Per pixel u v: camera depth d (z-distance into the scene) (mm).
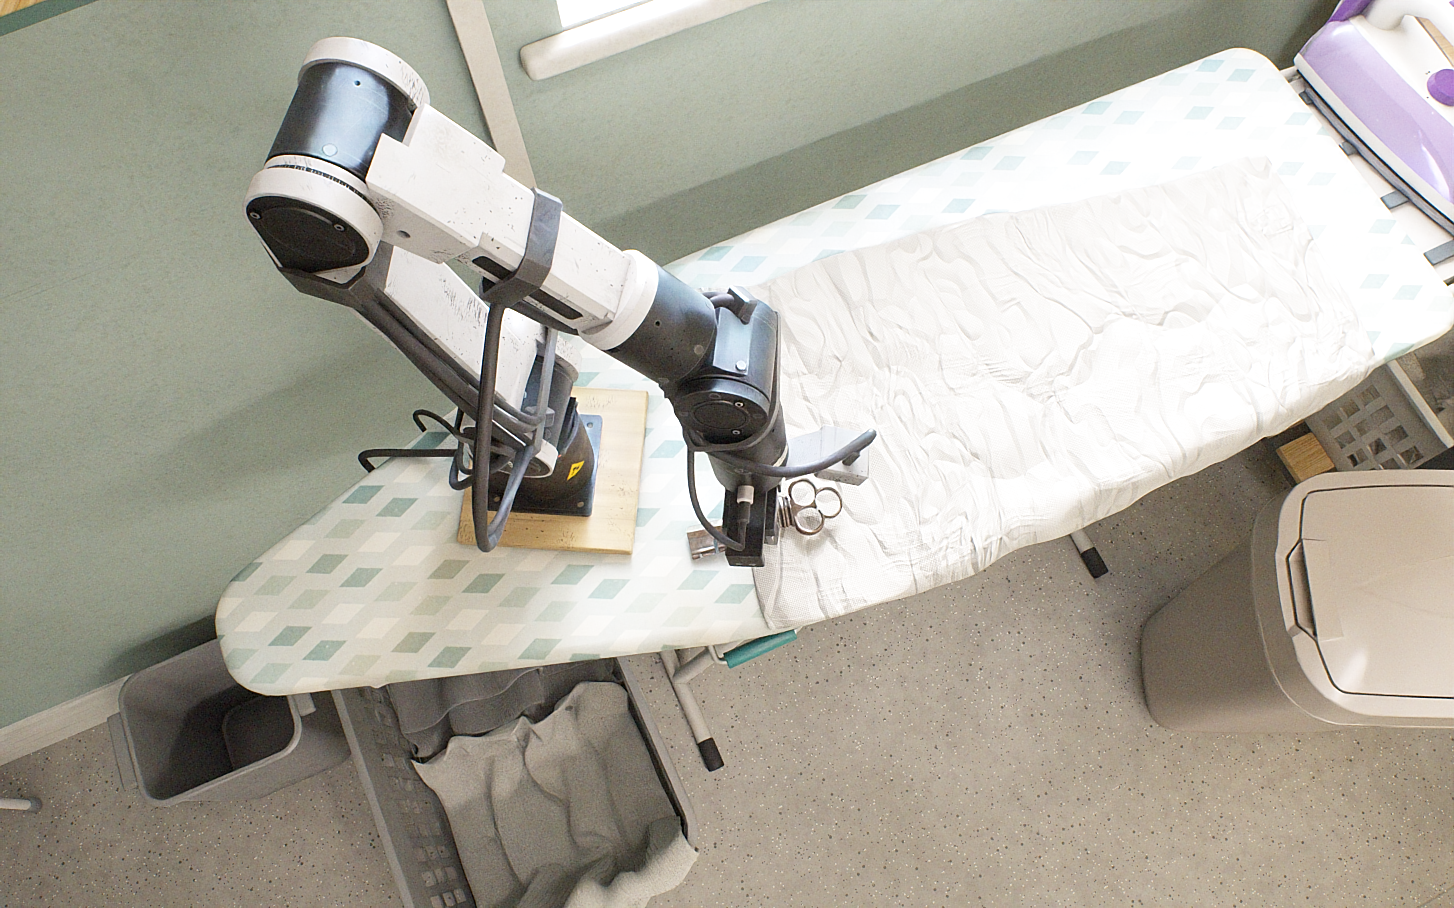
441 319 621
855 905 1576
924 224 958
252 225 479
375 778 1409
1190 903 1568
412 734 1623
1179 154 985
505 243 509
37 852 1611
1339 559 1148
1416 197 983
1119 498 875
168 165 766
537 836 1609
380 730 1520
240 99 742
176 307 908
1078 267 939
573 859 1596
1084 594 1745
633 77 900
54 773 1655
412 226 487
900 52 1027
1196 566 1759
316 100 467
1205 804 1620
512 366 696
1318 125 998
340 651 823
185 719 1568
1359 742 1650
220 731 1664
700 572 843
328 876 1598
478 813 1622
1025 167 980
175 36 673
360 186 467
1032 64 1145
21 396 920
